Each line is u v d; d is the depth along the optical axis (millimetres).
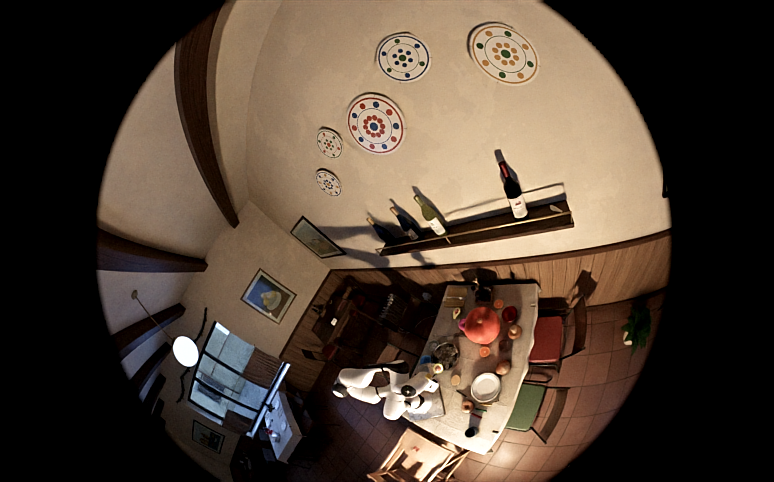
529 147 462
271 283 2595
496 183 670
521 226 639
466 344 1064
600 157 250
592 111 160
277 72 555
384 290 2803
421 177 855
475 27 199
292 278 2854
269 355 2278
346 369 835
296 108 759
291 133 942
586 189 389
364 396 797
